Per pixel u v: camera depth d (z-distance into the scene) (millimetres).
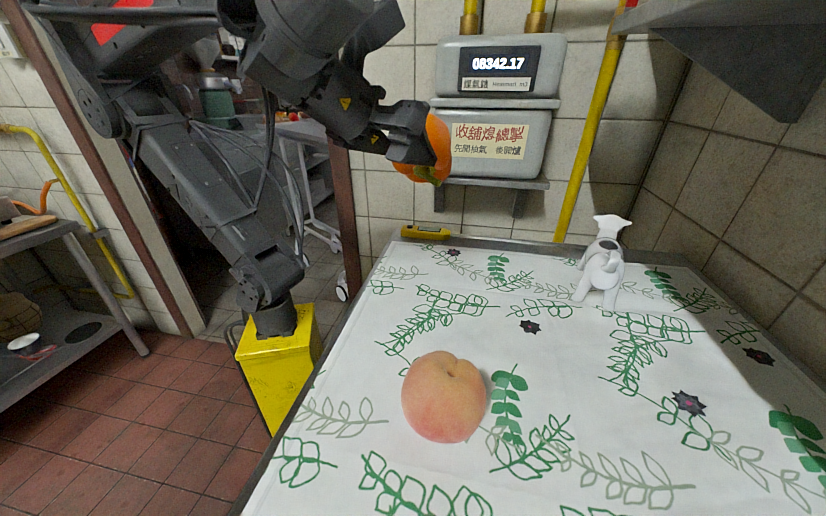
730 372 355
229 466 1041
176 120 370
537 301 466
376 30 272
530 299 472
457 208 907
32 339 1187
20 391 1039
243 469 1033
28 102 1026
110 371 1380
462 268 549
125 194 1175
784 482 258
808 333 369
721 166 525
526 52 559
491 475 262
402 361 369
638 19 369
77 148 1084
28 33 887
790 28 364
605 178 784
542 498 247
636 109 696
